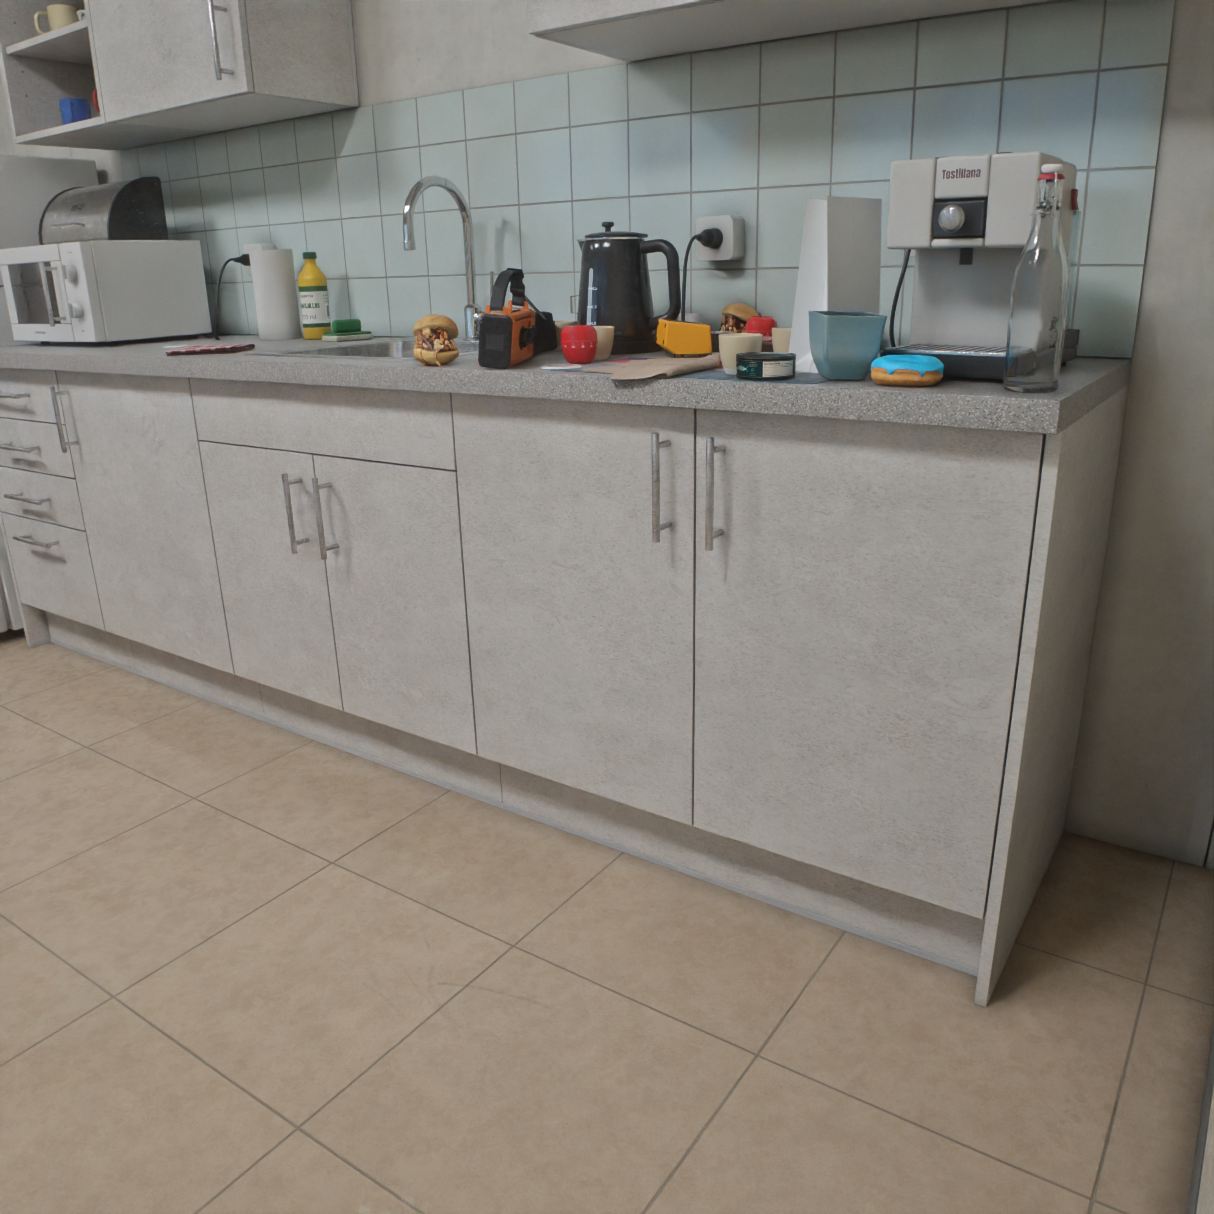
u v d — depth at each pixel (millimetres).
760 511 1441
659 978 1543
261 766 2243
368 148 2414
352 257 2549
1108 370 1449
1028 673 1284
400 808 2056
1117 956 1558
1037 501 1228
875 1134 1248
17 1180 1195
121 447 2378
